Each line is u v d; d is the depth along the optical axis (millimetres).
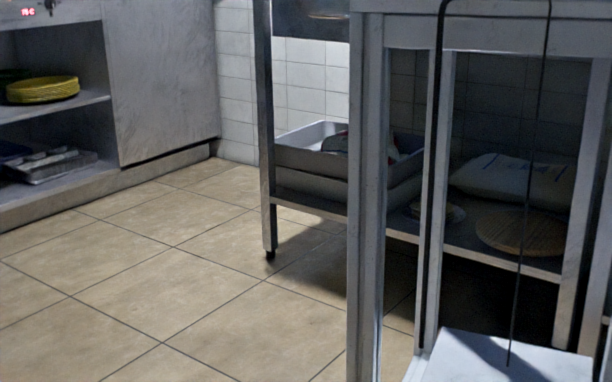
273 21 1744
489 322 1703
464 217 1743
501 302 1797
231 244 2171
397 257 2064
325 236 2221
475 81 2180
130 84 2531
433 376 1096
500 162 1978
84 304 1816
